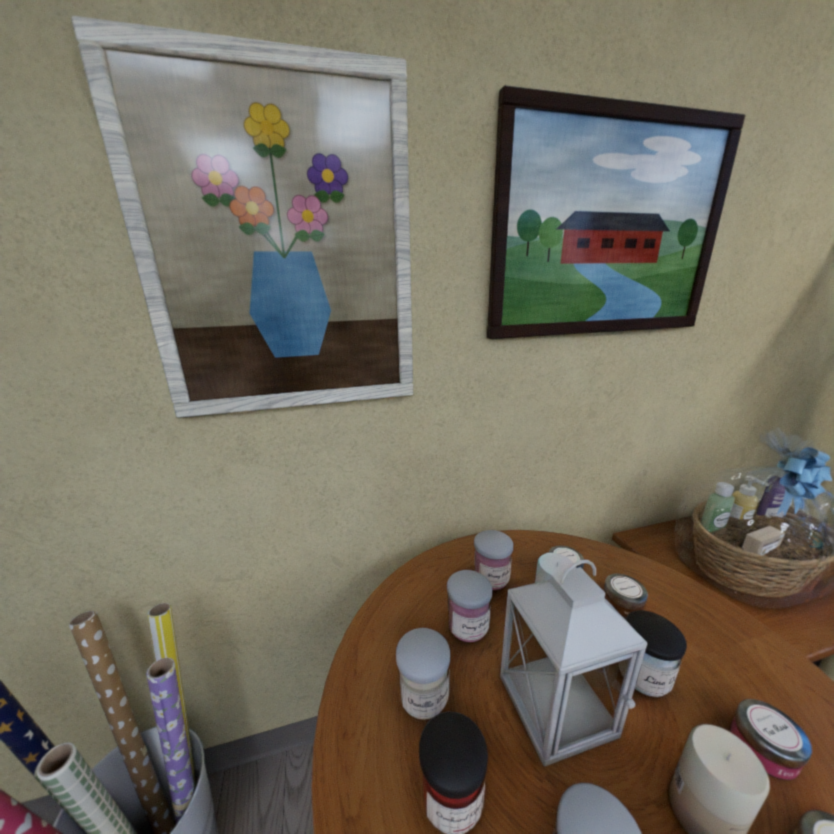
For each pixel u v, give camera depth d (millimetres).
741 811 395
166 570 864
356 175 688
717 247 965
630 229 870
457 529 1054
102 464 751
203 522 848
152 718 996
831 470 1455
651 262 914
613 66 752
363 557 1000
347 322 772
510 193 771
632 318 953
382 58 631
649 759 513
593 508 1172
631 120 786
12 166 573
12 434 692
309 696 1122
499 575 777
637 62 761
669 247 914
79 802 544
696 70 798
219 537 871
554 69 726
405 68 645
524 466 1041
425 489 979
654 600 767
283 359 763
